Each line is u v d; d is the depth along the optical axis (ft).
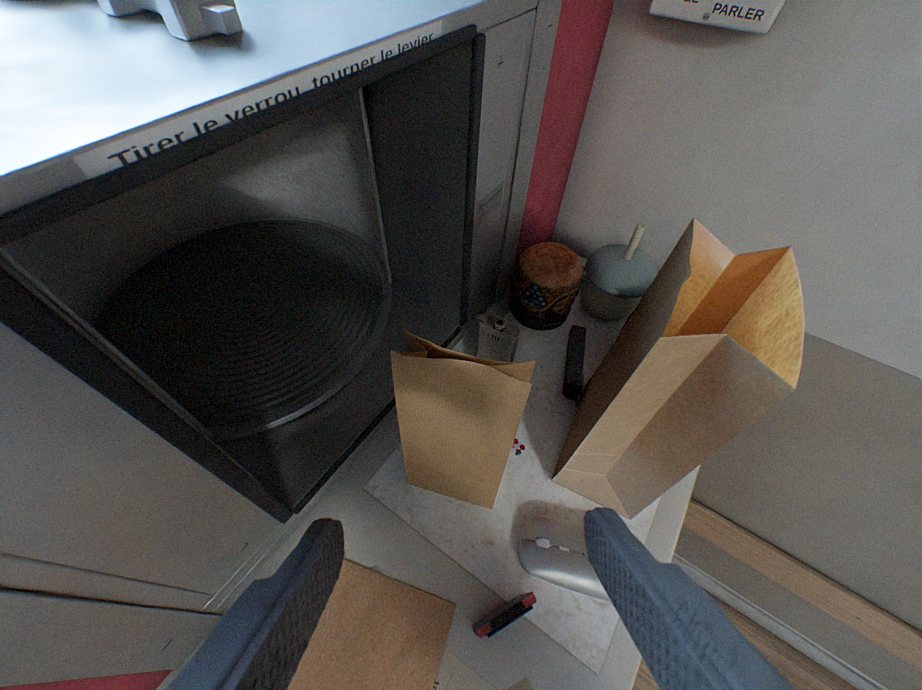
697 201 1.646
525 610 0.900
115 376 0.534
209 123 0.496
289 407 1.313
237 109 0.515
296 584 0.399
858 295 1.532
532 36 1.039
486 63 0.925
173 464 0.705
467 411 0.916
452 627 1.086
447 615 1.099
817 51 1.187
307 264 1.750
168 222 1.763
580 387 1.482
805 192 1.421
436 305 1.611
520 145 1.267
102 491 0.612
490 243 1.471
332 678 1.009
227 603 1.093
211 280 1.673
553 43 1.132
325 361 1.426
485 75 0.944
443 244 1.337
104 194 0.432
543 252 1.613
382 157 1.292
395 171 1.241
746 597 3.506
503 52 0.962
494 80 0.986
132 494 0.661
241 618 0.351
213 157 1.692
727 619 0.330
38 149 0.404
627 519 1.266
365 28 0.684
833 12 1.122
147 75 0.532
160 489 0.706
